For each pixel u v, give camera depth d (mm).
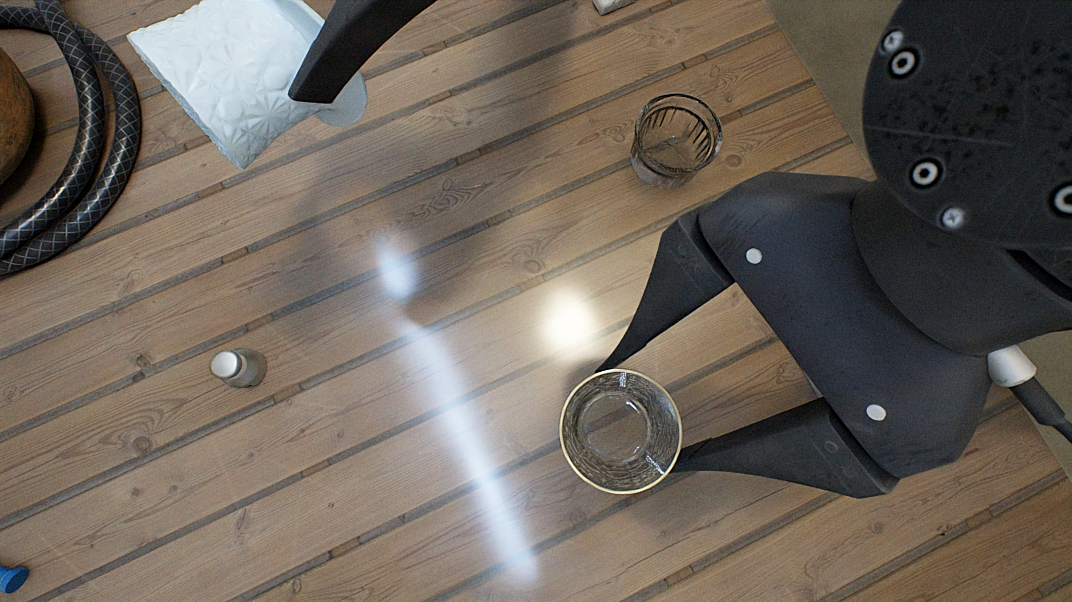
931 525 440
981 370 167
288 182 491
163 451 442
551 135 505
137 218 482
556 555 430
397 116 507
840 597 428
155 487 436
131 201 485
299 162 496
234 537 429
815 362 200
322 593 422
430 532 432
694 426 453
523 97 513
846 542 436
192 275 472
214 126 213
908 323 171
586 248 483
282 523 432
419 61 519
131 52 516
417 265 477
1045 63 87
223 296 469
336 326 465
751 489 443
